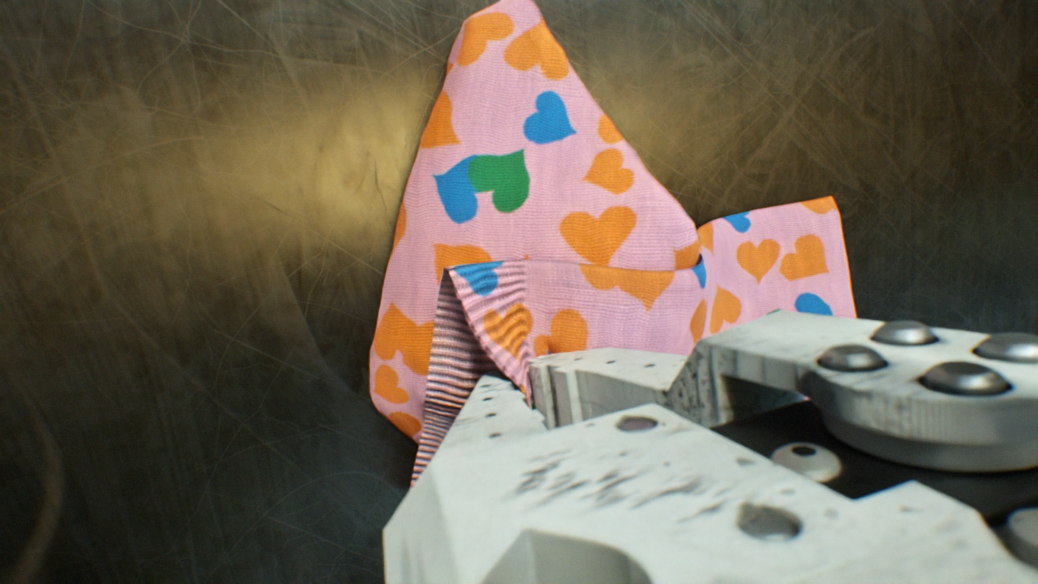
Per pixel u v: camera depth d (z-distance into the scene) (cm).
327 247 14.7
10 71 12.5
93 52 12.8
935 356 5.5
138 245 13.6
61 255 13.2
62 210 13.1
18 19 12.4
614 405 9.8
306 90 14.1
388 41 14.4
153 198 13.5
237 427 14.8
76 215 13.2
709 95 17.0
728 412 7.3
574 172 12.9
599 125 13.1
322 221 14.6
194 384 14.4
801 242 17.7
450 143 13.2
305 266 14.7
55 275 13.2
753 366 6.6
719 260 16.9
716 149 17.3
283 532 15.5
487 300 11.5
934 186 19.8
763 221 17.6
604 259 12.4
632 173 12.6
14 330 13.2
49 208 13.0
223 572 15.2
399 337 14.1
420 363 14.0
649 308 12.3
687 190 17.3
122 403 14.0
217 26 13.4
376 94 14.5
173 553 14.8
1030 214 21.2
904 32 18.6
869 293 19.7
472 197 13.2
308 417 15.2
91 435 13.9
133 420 14.1
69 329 13.5
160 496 14.5
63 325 13.4
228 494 15.0
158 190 13.5
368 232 15.0
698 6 16.5
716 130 17.3
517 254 13.0
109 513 14.3
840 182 18.7
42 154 12.8
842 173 18.7
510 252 13.0
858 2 17.9
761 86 17.4
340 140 14.5
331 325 15.1
